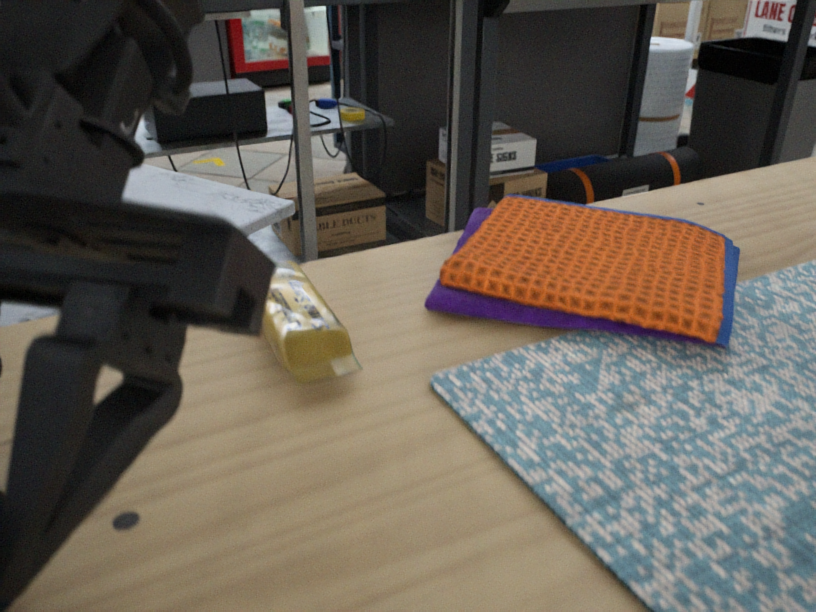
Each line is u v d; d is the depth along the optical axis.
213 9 1.330
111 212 0.216
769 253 0.473
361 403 0.330
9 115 0.211
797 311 0.400
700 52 2.471
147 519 0.267
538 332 0.385
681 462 0.292
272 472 0.290
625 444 0.301
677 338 0.366
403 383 0.344
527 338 0.380
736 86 2.383
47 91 0.221
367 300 0.415
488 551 0.255
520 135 2.002
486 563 0.250
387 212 2.225
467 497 0.278
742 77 2.352
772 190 0.577
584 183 2.056
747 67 2.328
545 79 2.450
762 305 0.406
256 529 0.263
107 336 0.211
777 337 0.376
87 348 0.203
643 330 0.370
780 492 0.277
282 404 0.329
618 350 0.365
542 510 0.272
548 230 0.453
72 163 0.235
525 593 0.239
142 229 0.229
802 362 0.356
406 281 0.436
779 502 0.272
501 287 0.391
